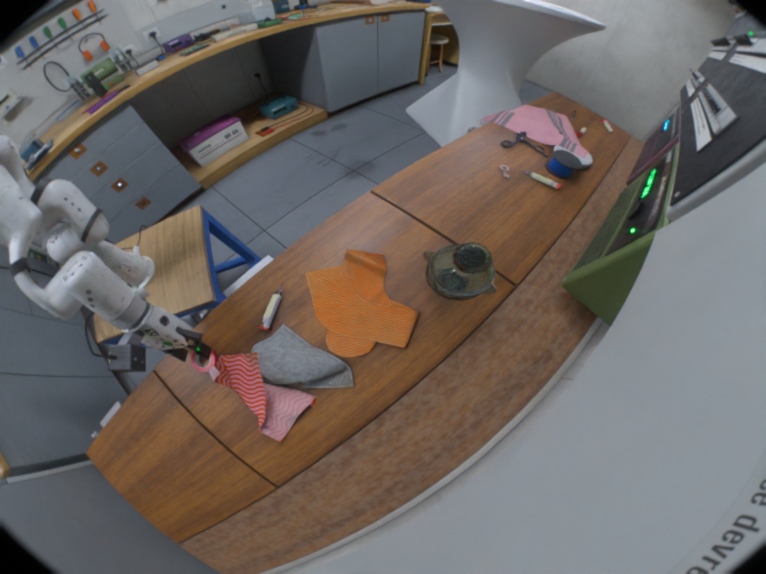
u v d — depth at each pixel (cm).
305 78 126.6
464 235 60.4
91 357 87.7
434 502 38.9
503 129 74.1
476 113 127.3
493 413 48.3
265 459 43.8
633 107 144.7
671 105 114.4
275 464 43.6
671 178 31.7
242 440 45.0
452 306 55.2
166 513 34.8
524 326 54.0
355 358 51.6
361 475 43.6
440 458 45.1
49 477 20.1
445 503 12.9
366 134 152.2
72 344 80.6
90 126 52.0
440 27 151.0
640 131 160.7
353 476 43.5
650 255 19.2
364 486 42.7
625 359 13.0
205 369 48.1
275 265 57.3
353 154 145.8
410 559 8.4
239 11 72.7
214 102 131.3
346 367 49.8
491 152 69.8
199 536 33.2
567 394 15.4
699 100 23.0
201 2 51.8
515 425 47.3
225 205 133.8
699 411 5.7
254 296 55.0
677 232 16.6
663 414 7.3
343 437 46.4
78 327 92.9
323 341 52.5
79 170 62.8
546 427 13.9
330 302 54.7
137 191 97.5
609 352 15.2
